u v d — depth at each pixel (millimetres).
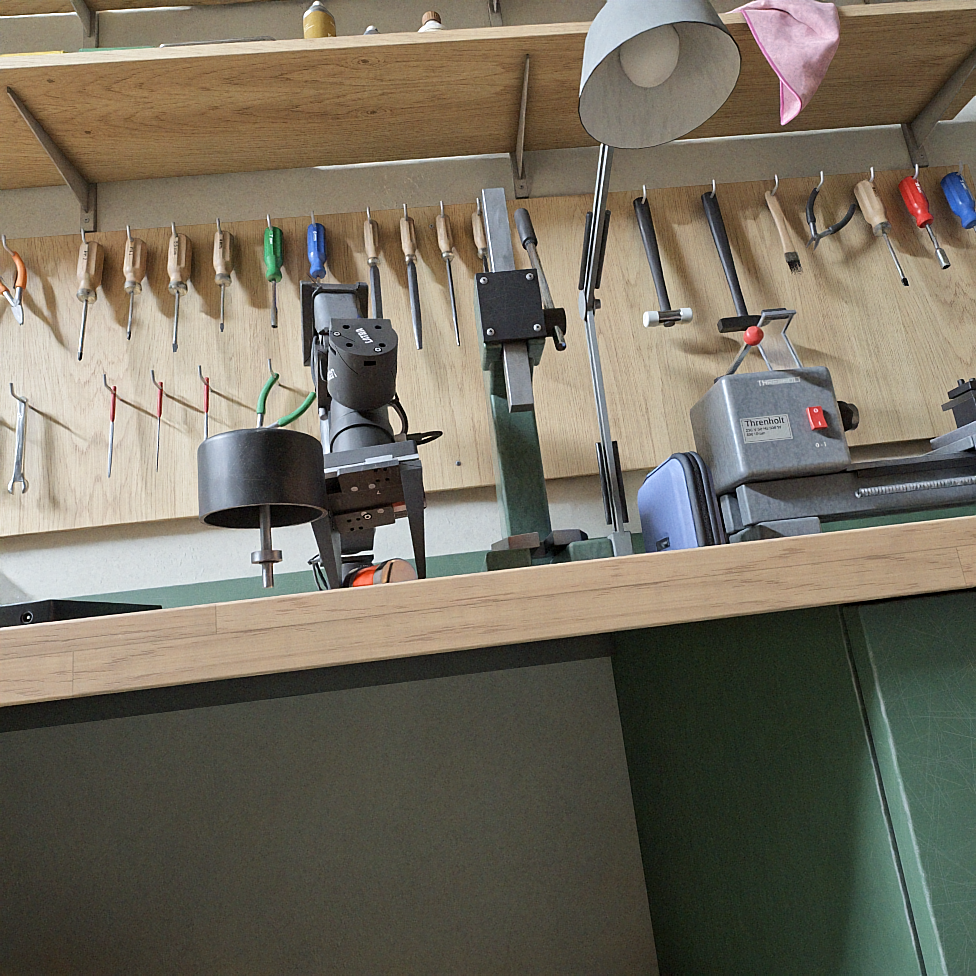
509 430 792
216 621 340
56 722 927
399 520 1061
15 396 1015
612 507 979
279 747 979
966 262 1183
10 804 947
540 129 1158
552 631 346
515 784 981
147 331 1091
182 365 1080
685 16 573
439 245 1114
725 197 1192
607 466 987
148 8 1257
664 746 783
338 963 920
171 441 1051
